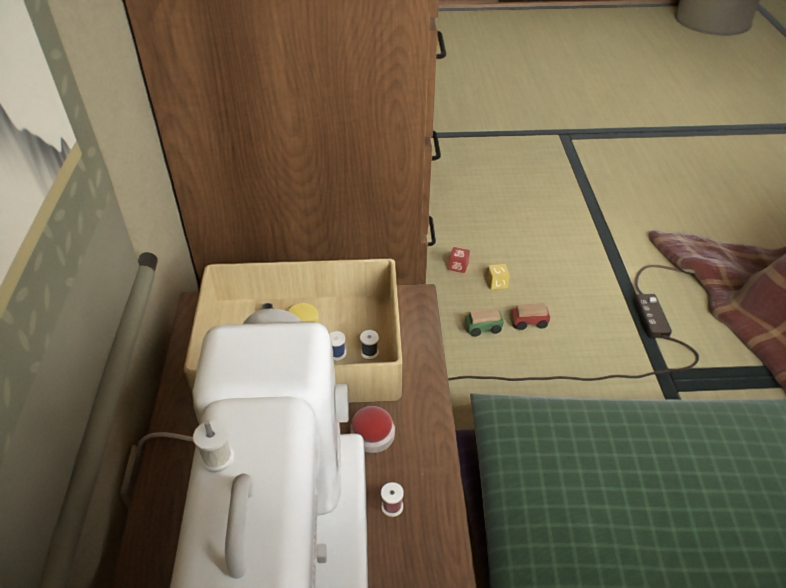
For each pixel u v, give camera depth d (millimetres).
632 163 1925
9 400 589
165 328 1080
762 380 1387
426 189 1190
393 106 1054
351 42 983
